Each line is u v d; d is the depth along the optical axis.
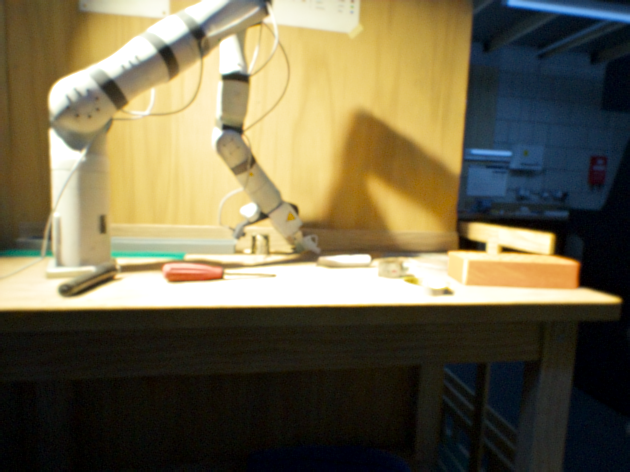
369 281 0.746
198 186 1.065
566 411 0.731
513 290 0.717
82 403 1.076
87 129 0.683
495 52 3.740
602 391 2.006
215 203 1.077
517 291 0.711
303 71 1.078
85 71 0.669
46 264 0.786
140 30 0.998
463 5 1.133
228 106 0.875
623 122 4.061
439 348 0.680
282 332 0.629
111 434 1.099
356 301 0.603
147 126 1.026
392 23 1.104
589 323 2.089
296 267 0.855
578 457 1.587
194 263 0.856
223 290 0.638
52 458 1.032
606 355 1.988
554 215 3.522
